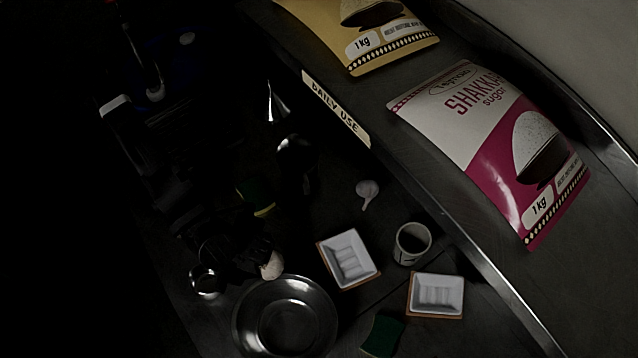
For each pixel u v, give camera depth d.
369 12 0.410
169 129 1.037
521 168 0.289
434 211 0.336
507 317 0.674
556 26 0.318
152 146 0.518
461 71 0.371
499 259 0.289
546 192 0.285
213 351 0.711
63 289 1.635
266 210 0.881
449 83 0.352
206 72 1.280
